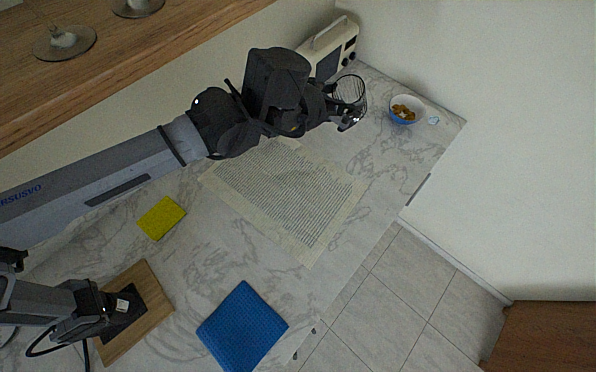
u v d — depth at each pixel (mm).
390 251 1523
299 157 745
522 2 553
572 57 558
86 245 615
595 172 677
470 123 826
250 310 549
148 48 296
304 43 745
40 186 223
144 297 552
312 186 701
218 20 340
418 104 796
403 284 1437
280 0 675
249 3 360
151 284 565
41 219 216
